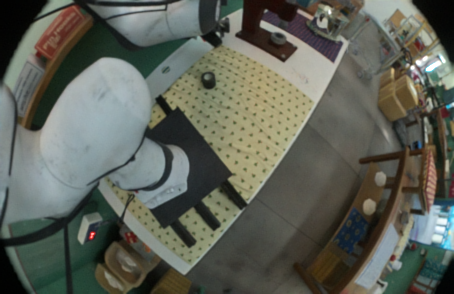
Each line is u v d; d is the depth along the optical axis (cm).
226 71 51.9
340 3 64.4
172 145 44.3
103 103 8.2
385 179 99.4
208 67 52.1
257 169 48.2
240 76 51.6
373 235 64.6
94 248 82.1
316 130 136.9
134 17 11.3
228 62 52.4
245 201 44.2
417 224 118.9
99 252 93.7
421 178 40.9
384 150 135.2
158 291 111.0
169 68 52.1
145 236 45.8
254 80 51.4
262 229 127.7
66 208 9.7
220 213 46.8
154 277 121.1
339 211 128.5
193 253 45.3
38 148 5.8
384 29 60.2
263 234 127.2
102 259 98.4
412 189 47.5
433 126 109.2
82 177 9.9
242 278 122.2
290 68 52.3
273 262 124.0
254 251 125.5
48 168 6.7
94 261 86.7
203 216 43.7
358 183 131.2
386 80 124.8
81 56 20.1
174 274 115.9
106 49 26.6
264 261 124.2
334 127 137.5
